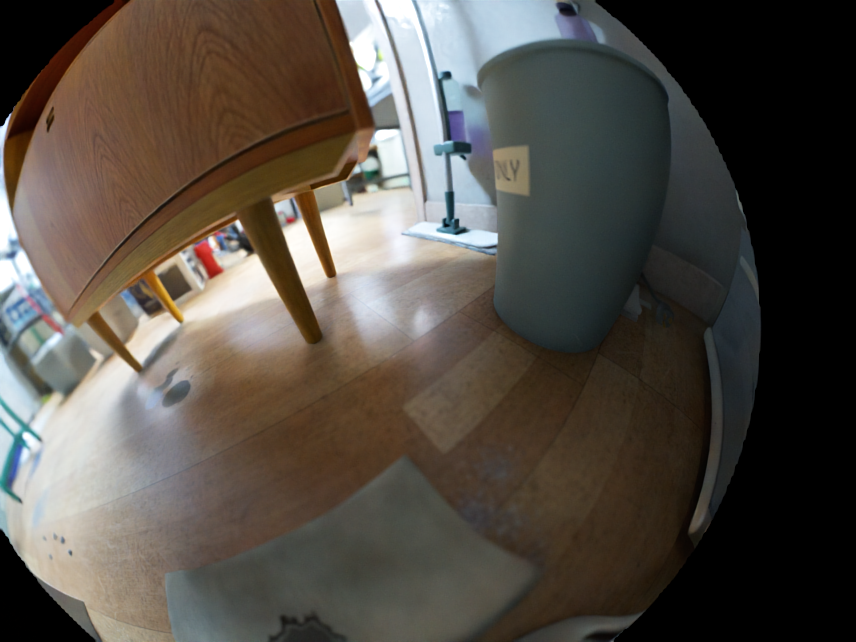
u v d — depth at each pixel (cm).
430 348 25.0
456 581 6.7
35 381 60.8
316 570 9.6
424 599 6.4
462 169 47.1
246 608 6.4
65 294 22.3
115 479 16.6
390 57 34.3
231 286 73.4
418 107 43.5
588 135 5.7
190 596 6.3
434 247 50.6
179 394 30.0
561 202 10.5
